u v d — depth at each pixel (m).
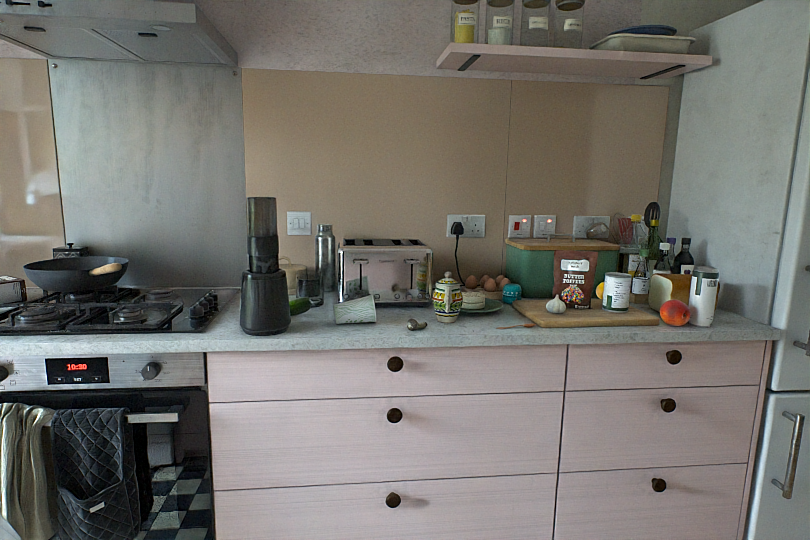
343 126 1.814
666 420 1.475
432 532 1.450
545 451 1.446
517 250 1.792
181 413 1.271
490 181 1.912
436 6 1.784
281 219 1.847
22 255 1.764
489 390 1.392
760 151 1.539
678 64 1.690
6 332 1.260
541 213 1.958
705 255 1.774
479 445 1.418
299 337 1.289
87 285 1.523
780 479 1.551
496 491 1.451
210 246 1.837
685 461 1.508
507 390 1.398
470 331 1.368
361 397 1.359
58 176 1.735
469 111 1.857
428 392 1.372
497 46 1.592
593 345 1.405
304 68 1.769
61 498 1.206
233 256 1.853
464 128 1.866
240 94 1.758
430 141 1.860
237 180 1.807
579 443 1.455
